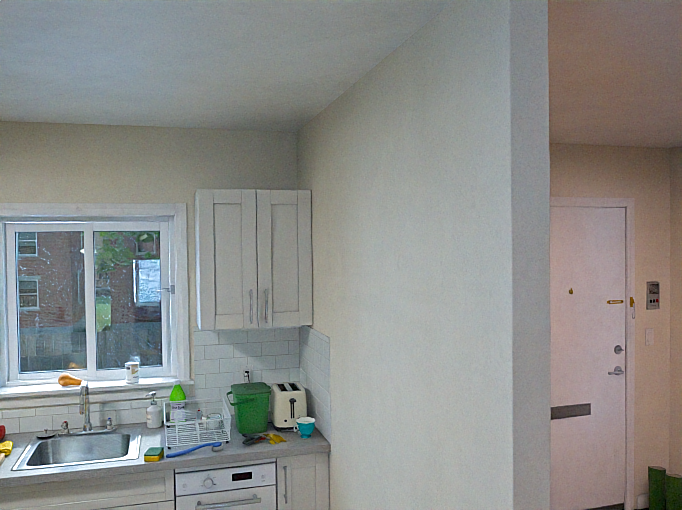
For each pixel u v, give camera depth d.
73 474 2.444
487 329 1.412
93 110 2.725
